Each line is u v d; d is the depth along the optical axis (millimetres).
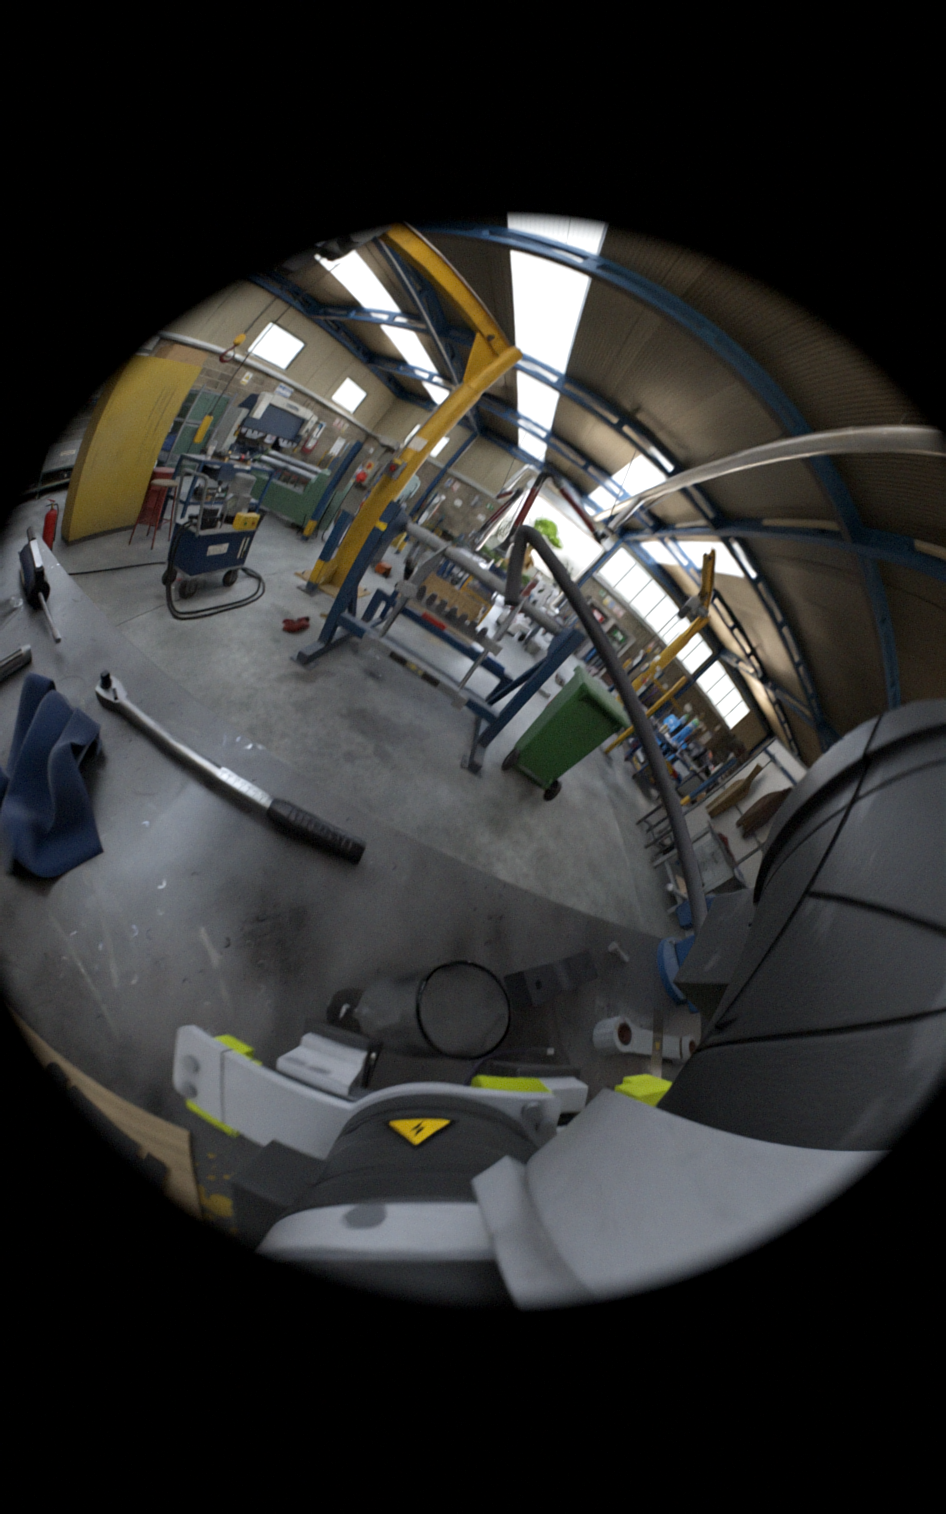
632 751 5413
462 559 1711
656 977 534
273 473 1907
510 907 452
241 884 233
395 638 2601
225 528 1188
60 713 89
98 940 78
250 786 281
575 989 404
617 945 507
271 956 209
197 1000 128
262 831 285
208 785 262
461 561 1717
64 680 117
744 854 2675
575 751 2335
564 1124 56
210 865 218
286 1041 160
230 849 245
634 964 525
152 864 167
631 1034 342
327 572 2614
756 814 2619
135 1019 67
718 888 2451
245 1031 141
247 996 166
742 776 3163
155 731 218
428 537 1621
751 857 2581
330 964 244
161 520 1180
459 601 3530
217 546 1200
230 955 181
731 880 2376
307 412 3012
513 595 78
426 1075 209
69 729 102
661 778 75
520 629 5947
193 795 241
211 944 173
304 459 5164
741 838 2805
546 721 2312
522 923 444
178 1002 113
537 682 2004
